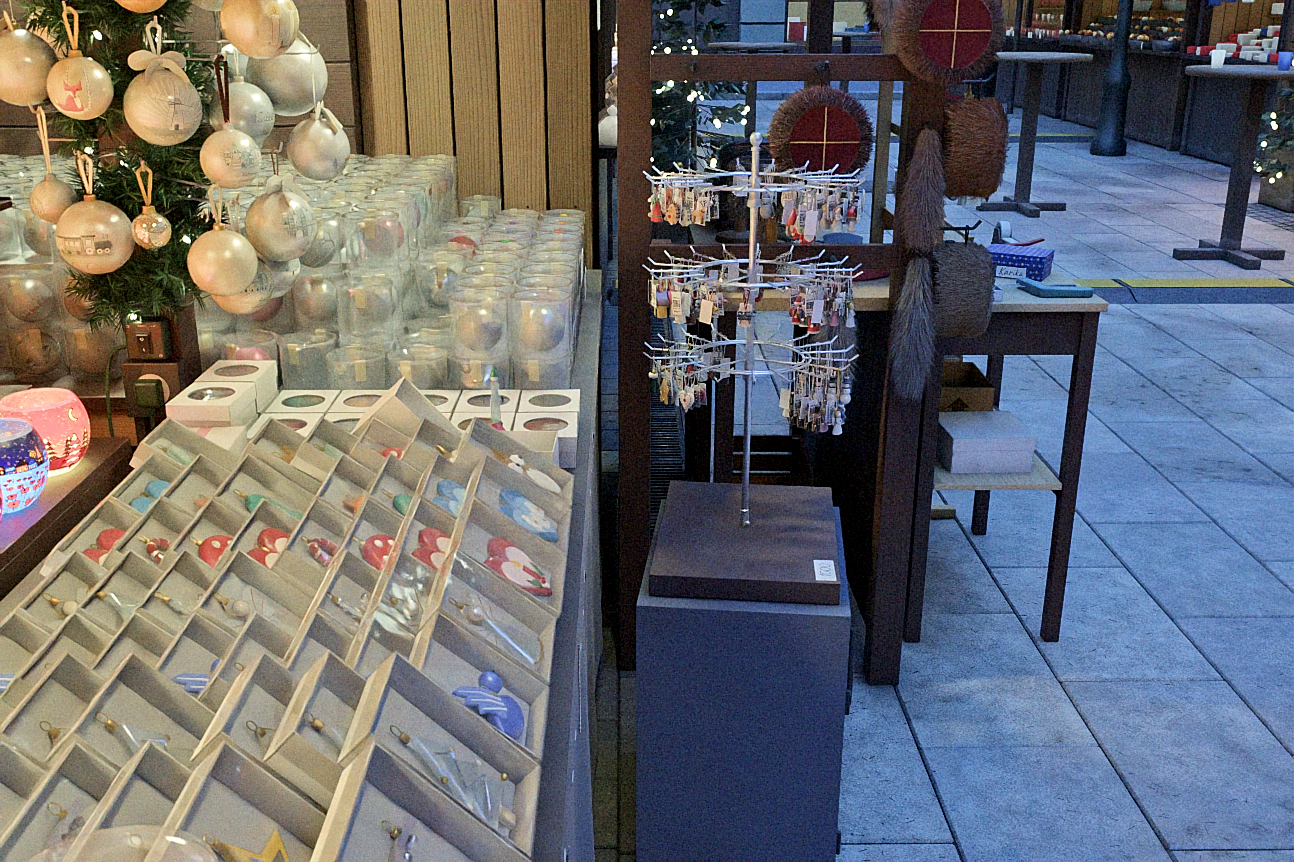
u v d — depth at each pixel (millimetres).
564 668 1160
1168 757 2584
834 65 2403
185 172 1714
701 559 2087
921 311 2511
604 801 2444
